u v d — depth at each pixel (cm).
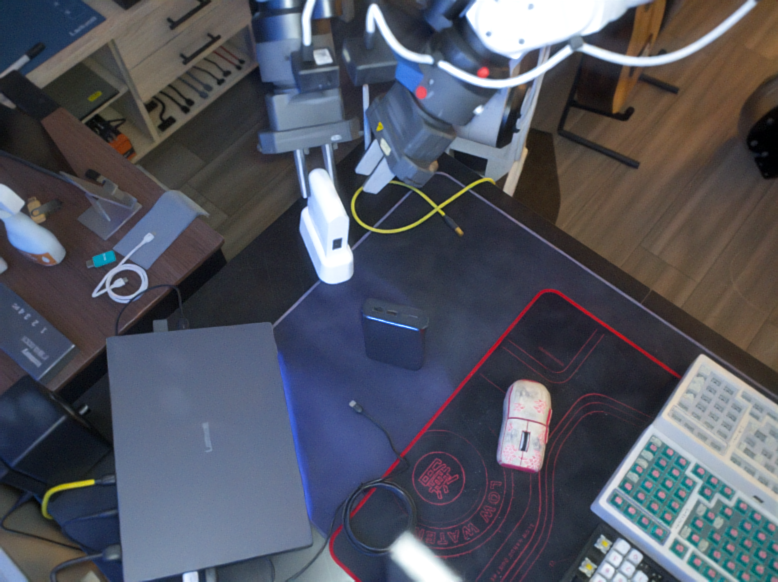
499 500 88.8
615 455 91.4
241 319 101.6
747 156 206.2
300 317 101.4
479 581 84.5
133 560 77.4
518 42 62.2
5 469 77.3
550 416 91.1
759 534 83.6
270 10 73.2
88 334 105.1
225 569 85.9
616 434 92.6
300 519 85.0
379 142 75.5
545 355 97.9
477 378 96.4
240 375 92.2
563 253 105.9
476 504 88.6
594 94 188.2
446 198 110.8
